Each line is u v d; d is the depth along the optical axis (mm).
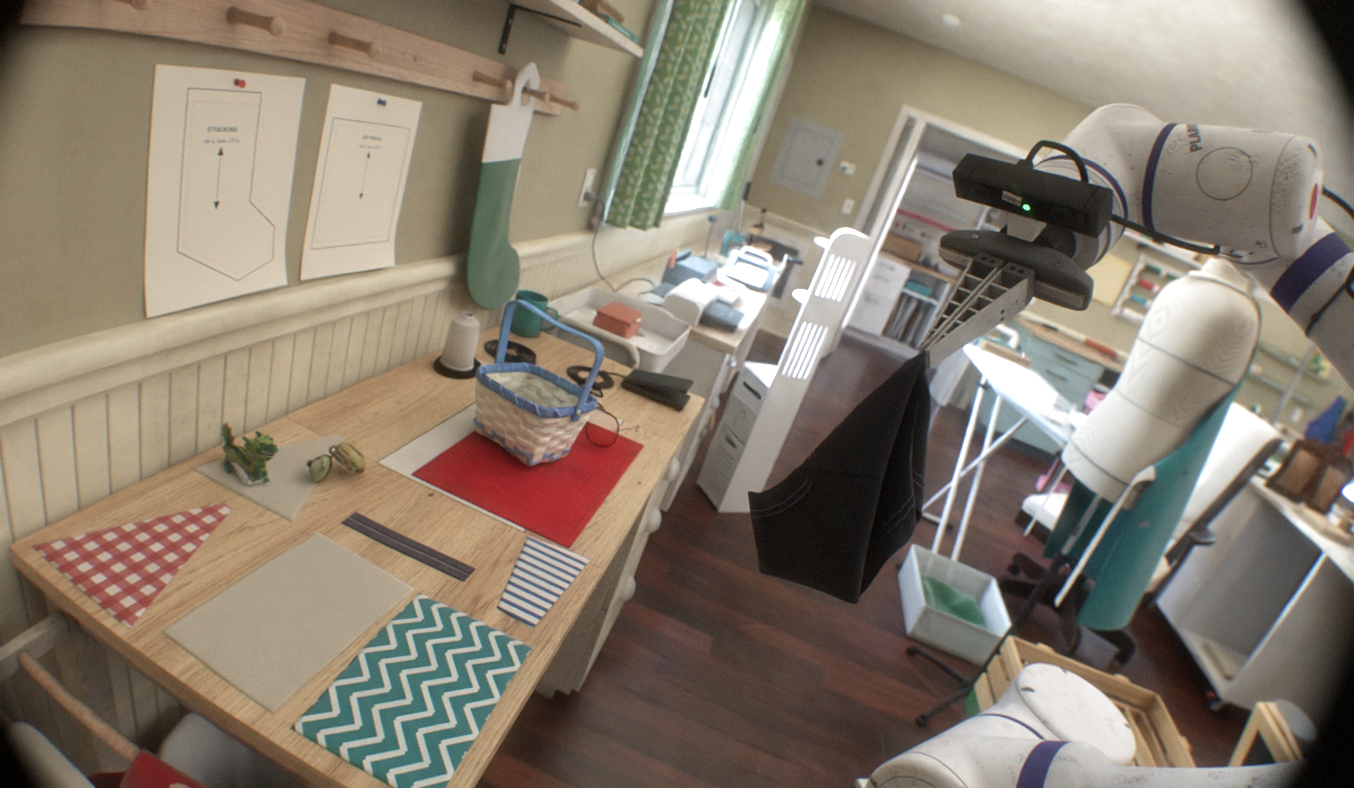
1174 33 2735
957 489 3740
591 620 1448
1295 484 2444
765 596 2225
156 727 926
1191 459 1473
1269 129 3253
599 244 2164
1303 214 418
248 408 914
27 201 507
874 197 5246
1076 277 482
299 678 591
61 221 550
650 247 2935
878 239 5351
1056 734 669
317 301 935
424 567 787
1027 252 514
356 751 546
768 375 2565
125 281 647
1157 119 545
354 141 913
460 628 719
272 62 720
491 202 1265
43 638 580
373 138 950
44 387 579
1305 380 4719
